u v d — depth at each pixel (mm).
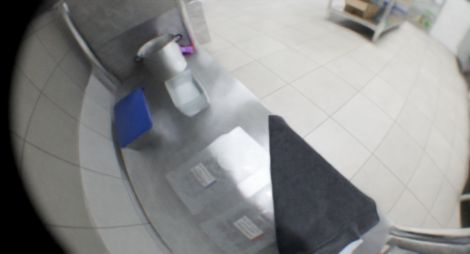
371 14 1176
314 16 1525
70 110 227
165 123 495
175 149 442
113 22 398
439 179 490
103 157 316
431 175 517
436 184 477
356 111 768
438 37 1914
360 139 676
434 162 559
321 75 916
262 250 274
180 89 589
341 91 846
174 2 562
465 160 510
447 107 803
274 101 798
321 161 425
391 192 508
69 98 232
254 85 860
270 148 450
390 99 824
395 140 663
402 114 759
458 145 593
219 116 517
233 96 566
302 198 359
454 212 316
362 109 776
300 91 838
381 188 527
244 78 891
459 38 1404
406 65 1074
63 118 183
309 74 918
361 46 1170
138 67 700
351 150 646
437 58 1326
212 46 1106
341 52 1081
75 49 285
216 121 506
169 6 562
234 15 1512
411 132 686
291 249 259
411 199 465
